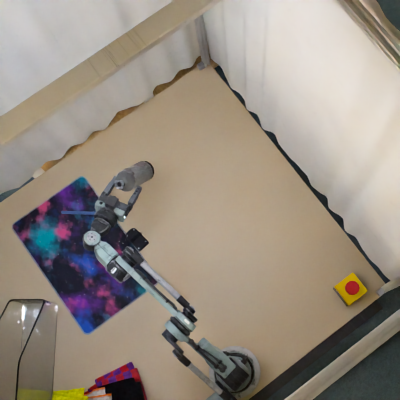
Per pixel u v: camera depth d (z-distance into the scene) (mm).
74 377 1798
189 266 1864
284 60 1428
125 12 1539
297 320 1829
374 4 932
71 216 1896
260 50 1525
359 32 1029
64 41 1472
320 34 1141
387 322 823
